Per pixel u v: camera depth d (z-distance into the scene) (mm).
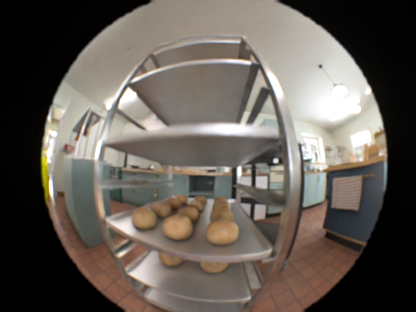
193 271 261
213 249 181
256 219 1670
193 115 504
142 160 2609
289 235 126
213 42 243
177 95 346
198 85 302
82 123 497
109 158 2299
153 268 221
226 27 509
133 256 500
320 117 1974
